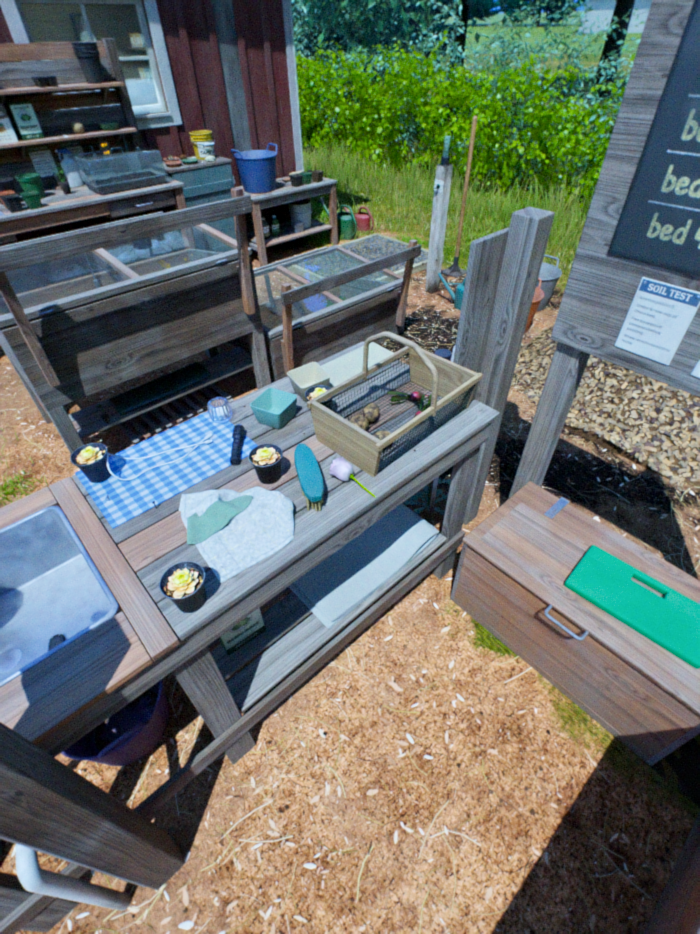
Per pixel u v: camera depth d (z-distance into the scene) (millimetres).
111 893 1186
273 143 4685
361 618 1600
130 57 3639
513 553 1608
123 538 1122
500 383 1688
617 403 2650
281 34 4240
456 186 6074
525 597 1569
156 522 1164
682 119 1056
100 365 2220
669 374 1333
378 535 1804
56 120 3448
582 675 1539
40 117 3382
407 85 6605
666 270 1221
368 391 1561
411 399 1523
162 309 2286
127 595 1008
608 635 1389
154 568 1057
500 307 1536
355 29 8299
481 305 1505
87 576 1273
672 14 995
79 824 868
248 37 4078
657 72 1055
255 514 1124
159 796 1241
